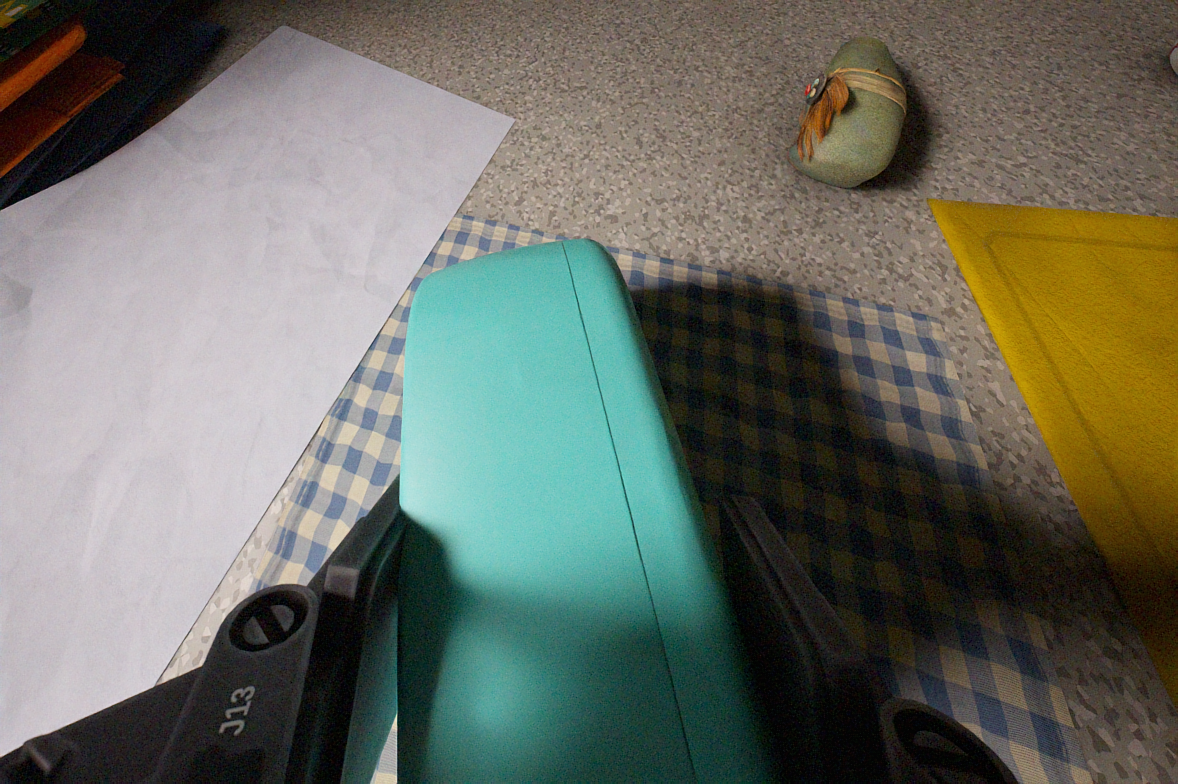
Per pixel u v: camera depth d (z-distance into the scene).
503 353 0.087
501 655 0.061
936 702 0.120
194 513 0.163
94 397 0.192
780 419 0.163
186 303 0.215
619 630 0.062
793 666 0.057
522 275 0.101
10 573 0.157
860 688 0.051
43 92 0.287
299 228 0.236
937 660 0.124
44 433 0.185
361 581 0.060
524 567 0.067
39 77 0.252
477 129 0.268
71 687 0.138
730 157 0.238
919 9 0.297
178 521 0.162
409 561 0.069
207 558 0.154
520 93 0.284
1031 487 0.145
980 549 0.137
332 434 0.174
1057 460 0.147
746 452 0.158
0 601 0.153
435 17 0.347
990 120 0.236
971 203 0.204
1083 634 0.125
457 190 0.241
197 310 0.212
